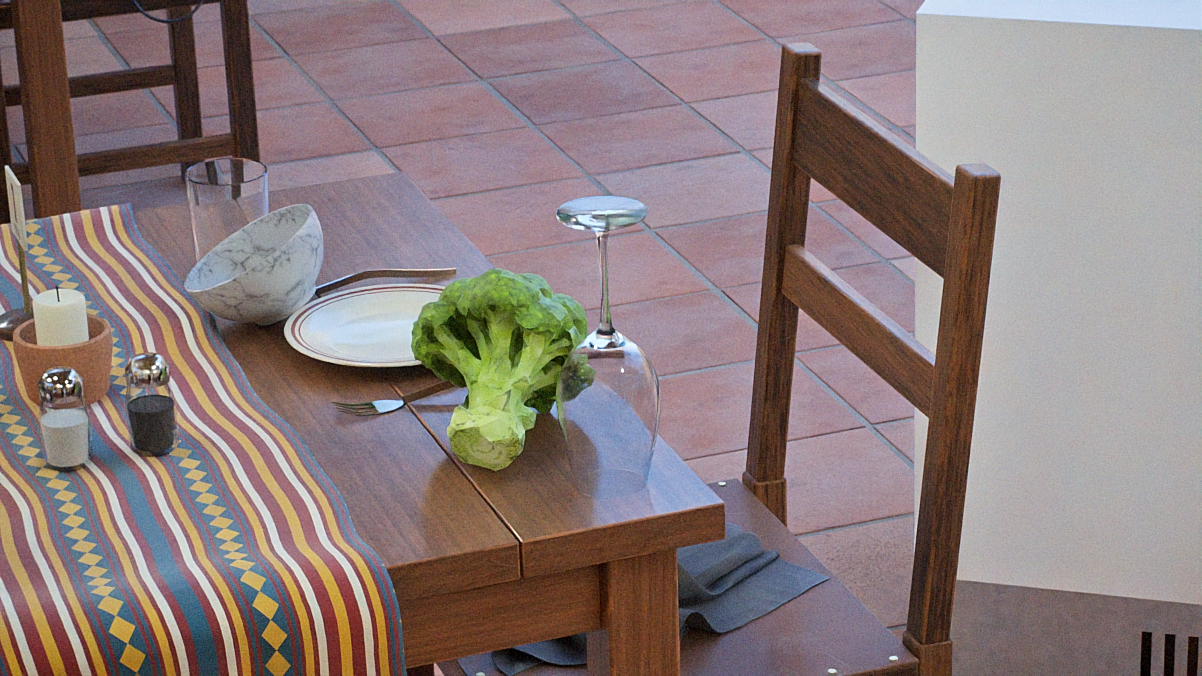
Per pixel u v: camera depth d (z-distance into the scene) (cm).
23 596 250.8
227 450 275.4
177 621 248.6
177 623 248.6
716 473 450.4
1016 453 375.1
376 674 254.4
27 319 298.5
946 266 293.2
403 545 258.7
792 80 321.0
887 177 304.6
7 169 295.9
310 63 617.7
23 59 482.4
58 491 269.0
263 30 637.7
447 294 274.3
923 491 300.7
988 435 375.1
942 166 364.1
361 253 316.1
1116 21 353.5
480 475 270.1
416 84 605.4
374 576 254.0
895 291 509.0
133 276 311.5
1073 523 376.6
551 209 544.9
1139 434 370.2
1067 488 375.1
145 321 301.4
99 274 312.3
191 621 248.9
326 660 252.5
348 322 299.0
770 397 332.8
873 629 308.7
